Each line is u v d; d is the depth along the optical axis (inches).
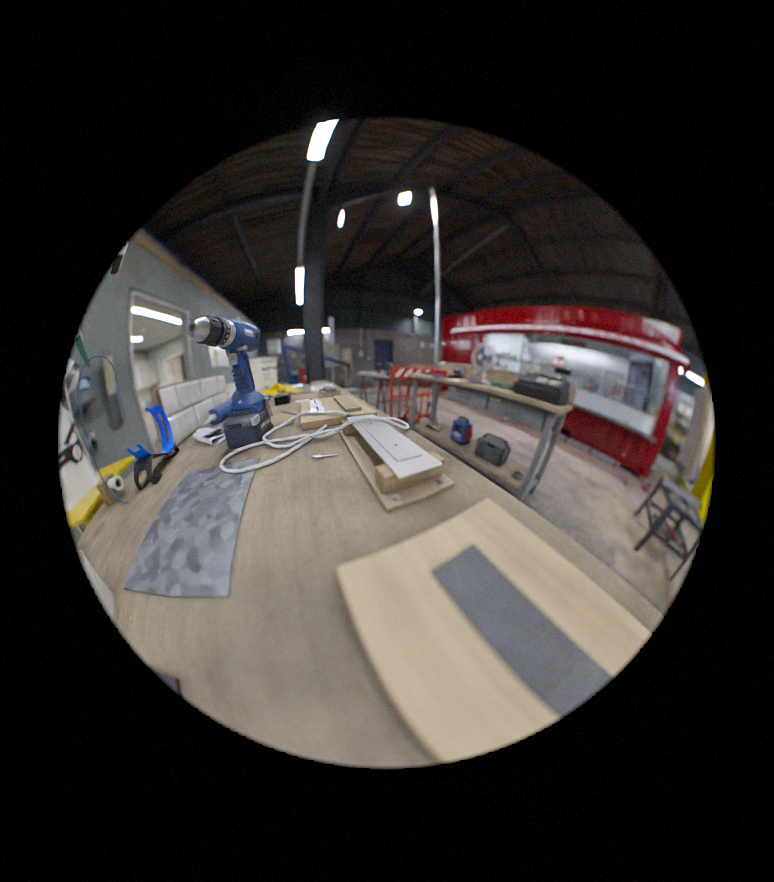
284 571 3.99
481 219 92.37
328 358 119.86
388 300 240.43
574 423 90.45
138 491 4.68
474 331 113.07
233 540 4.44
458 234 135.62
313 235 49.60
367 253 157.10
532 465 40.49
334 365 240.60
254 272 102.31
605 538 27.02
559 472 63.78
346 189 36.77
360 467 9.01
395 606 2.93
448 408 164.69
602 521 33.02
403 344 276.89
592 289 86.04
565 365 134.87
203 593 2.42
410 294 249.89
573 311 66.05
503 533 4.52
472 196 54.40
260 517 5.74
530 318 97.95
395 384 302.18
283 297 169.55
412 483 7.56
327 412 15.58
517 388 41.29
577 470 63.52
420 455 7.97
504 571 3.38
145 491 4.95
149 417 73.67
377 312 244.43
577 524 36.07
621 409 53.07
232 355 9.37
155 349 73.72
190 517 4.70
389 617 2.70
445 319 185.00
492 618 2.34
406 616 2.71
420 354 298.01
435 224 53.36
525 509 6.10
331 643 2.40
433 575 3.59
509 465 58.13
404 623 2.57
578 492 49.27
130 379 17.18
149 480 5.81
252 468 8.41
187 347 46.67
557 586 2.50
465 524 5.04
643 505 23.87
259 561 4.08
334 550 4.91
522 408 41.16
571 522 37.57
